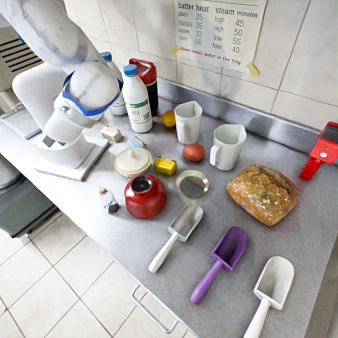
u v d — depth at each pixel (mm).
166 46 806
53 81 557
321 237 523
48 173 710
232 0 570
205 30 666
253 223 557
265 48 599
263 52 609
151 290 470
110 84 363
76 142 670
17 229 1420
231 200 606
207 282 448
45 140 405
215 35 657
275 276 471
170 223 571
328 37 502
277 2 519
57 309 1235
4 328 1193
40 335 1162
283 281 458
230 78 725
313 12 491
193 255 513
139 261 512
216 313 435
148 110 767
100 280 1322
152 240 544
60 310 1231
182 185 648
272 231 540
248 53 630
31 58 1072
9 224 1358
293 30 534
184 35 722
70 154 676
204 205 601
